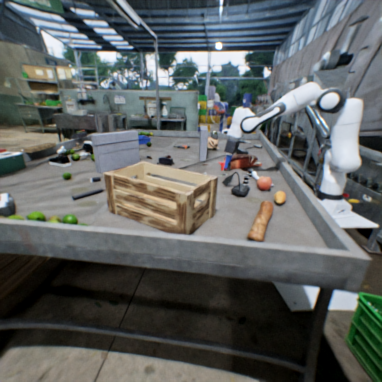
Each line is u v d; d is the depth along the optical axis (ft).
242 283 5.137
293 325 4.219
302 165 14.625
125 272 5.397
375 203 6.266
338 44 20.204
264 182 3.981
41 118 24.305
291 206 3.522
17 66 27.585
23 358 3.784
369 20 17.336
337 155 3.945
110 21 30.800
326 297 2.597
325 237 2.617
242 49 43.149
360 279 2.128
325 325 4.273
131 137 5.260
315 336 2.838
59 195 3.761
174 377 3.423
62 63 32.051
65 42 45.006
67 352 3.761
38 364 3.682
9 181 4.323
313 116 10.485
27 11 36.958
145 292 4.853
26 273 4.417
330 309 4.545
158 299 4.690
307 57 25.686
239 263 2.255
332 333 4.161
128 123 15.021
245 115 4.582
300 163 15.096
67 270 5.433
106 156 4.884
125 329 3.433
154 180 3.531
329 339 4.064
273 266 2.211
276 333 4.065
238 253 2.211
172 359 3.631
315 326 2.781
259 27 34.632
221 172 5.123
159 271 5.440
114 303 4.580
